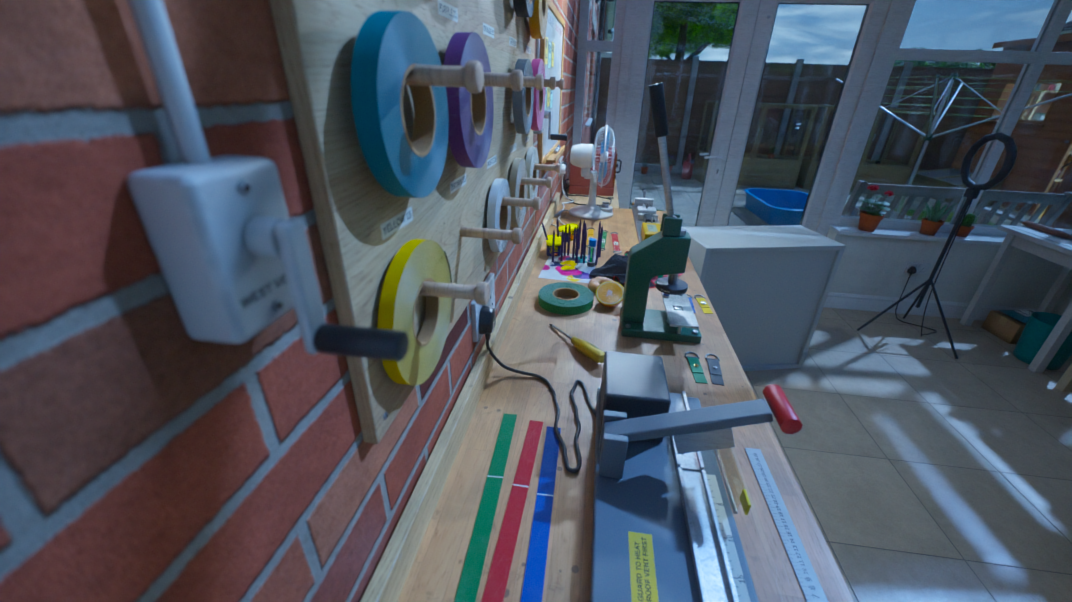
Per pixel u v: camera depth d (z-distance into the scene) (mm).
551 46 1478
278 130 279
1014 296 3010
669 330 1022
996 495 1725
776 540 574
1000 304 3047
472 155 541
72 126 171
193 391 234
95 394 187
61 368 174
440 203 537
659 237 958
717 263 2111
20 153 156
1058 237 2543
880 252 2995
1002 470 1843
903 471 1820
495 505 605
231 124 244
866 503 1671
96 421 188
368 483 444
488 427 745
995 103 6680
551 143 1722
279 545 315
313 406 341
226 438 259
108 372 191
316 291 242
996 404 2243
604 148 1765
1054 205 2988
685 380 884
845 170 2897
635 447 674
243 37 247
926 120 6521
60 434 176
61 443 176
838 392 2290
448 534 566
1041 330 2512
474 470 661
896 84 7050
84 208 177
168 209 192
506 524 580
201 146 208
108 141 184
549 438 724
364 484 436
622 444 588
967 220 2864
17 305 159
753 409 566
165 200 190
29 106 158
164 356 216
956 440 1996
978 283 3002
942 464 1862
